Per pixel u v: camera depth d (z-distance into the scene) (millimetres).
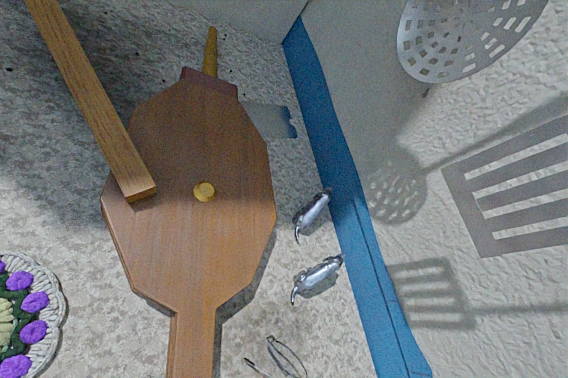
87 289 204
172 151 253
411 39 225
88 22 295
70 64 226
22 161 214
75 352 187
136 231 209
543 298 200
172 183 240
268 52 461
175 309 203
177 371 188
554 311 195
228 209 261
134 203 216
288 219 339
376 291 327
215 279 227
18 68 239
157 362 210
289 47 488
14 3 259
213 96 308
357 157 352
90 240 218
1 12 250
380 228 322
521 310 211
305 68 447
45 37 225
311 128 434
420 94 279
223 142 290
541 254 201
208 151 275
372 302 333
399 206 301
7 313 175
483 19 186
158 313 223
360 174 348
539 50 201
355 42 354
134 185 206
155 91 307
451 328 255
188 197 243
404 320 294
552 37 195
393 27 306
